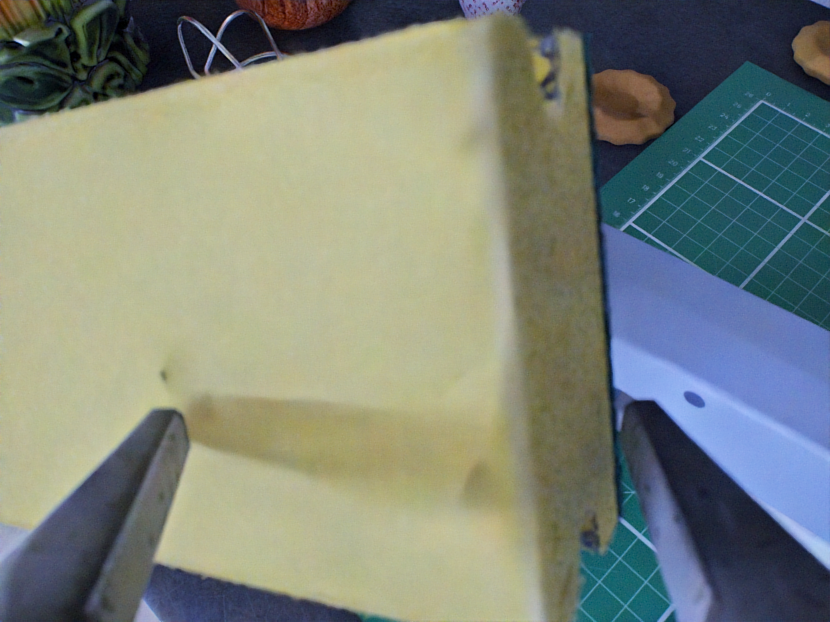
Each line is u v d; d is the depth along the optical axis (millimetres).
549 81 98
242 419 106
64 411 128
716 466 94
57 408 129
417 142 82
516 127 82
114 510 89
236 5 396
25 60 301
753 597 76
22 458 139
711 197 298
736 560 80
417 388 90
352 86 84
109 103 107
